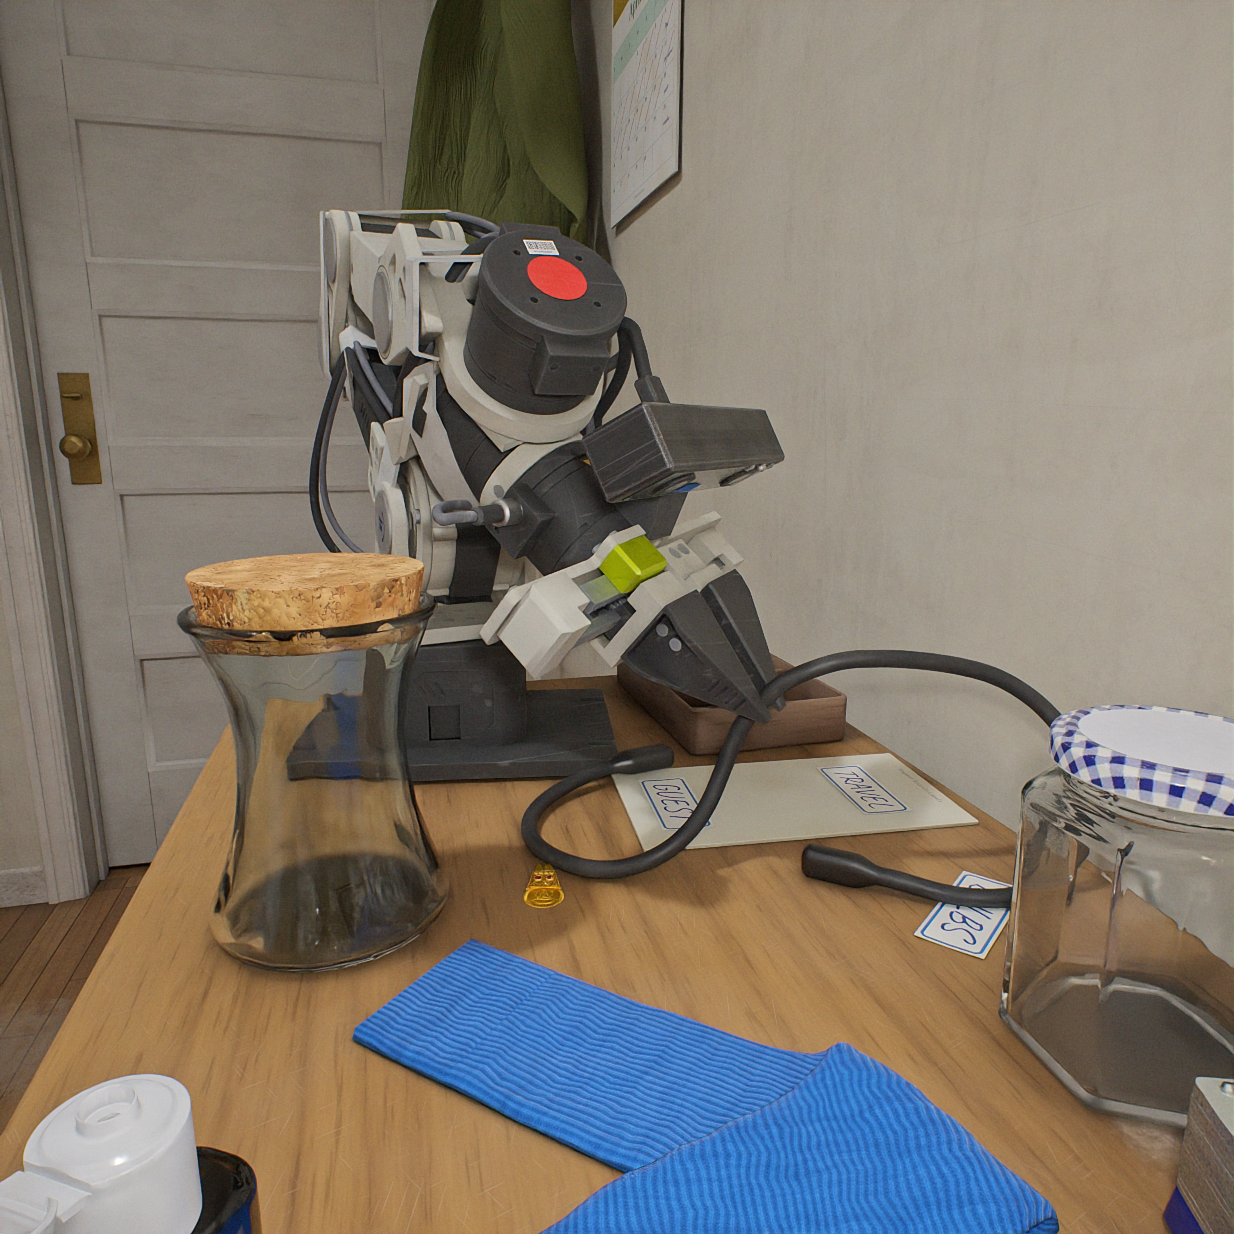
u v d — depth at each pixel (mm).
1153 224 353
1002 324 443
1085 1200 216
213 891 357
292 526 1935
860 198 568
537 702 564
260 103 1746
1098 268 382
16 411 1660
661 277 986
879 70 539
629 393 1144
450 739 486
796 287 663
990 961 311
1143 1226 209
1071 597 407
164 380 1815
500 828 413
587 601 325
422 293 364
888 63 529
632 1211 205
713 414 350
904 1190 206
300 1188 219
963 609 486
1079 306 393
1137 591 370
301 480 1911
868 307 566
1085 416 393
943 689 508
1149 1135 235
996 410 451
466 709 482
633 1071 253
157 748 1962
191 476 1855
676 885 363
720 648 356
